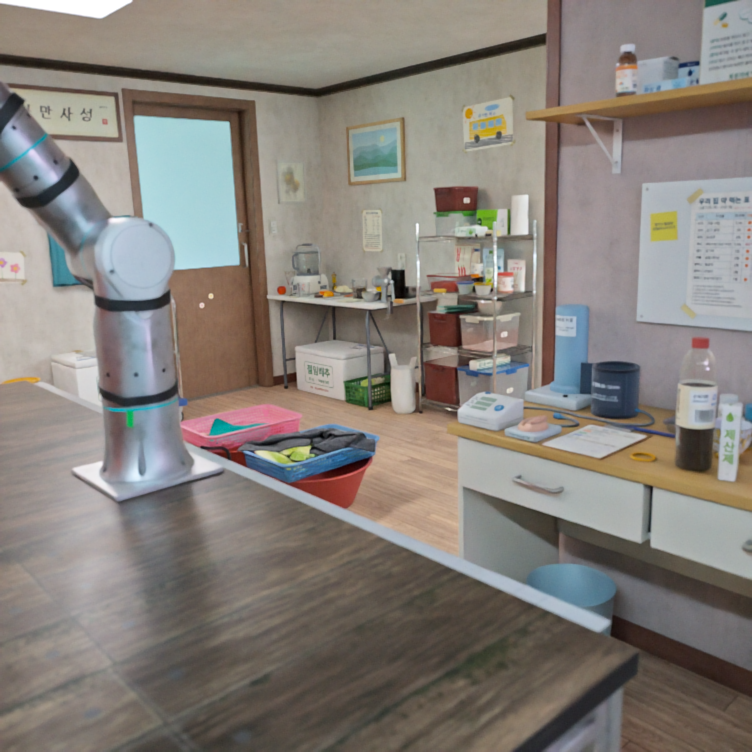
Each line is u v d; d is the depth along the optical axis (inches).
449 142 188.71
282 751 23.62
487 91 177.33
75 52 164.18
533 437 67.68
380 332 220.79
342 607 32.24
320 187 229.17
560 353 80.84
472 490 77.48
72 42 155.22
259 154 213.00
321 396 212.14
